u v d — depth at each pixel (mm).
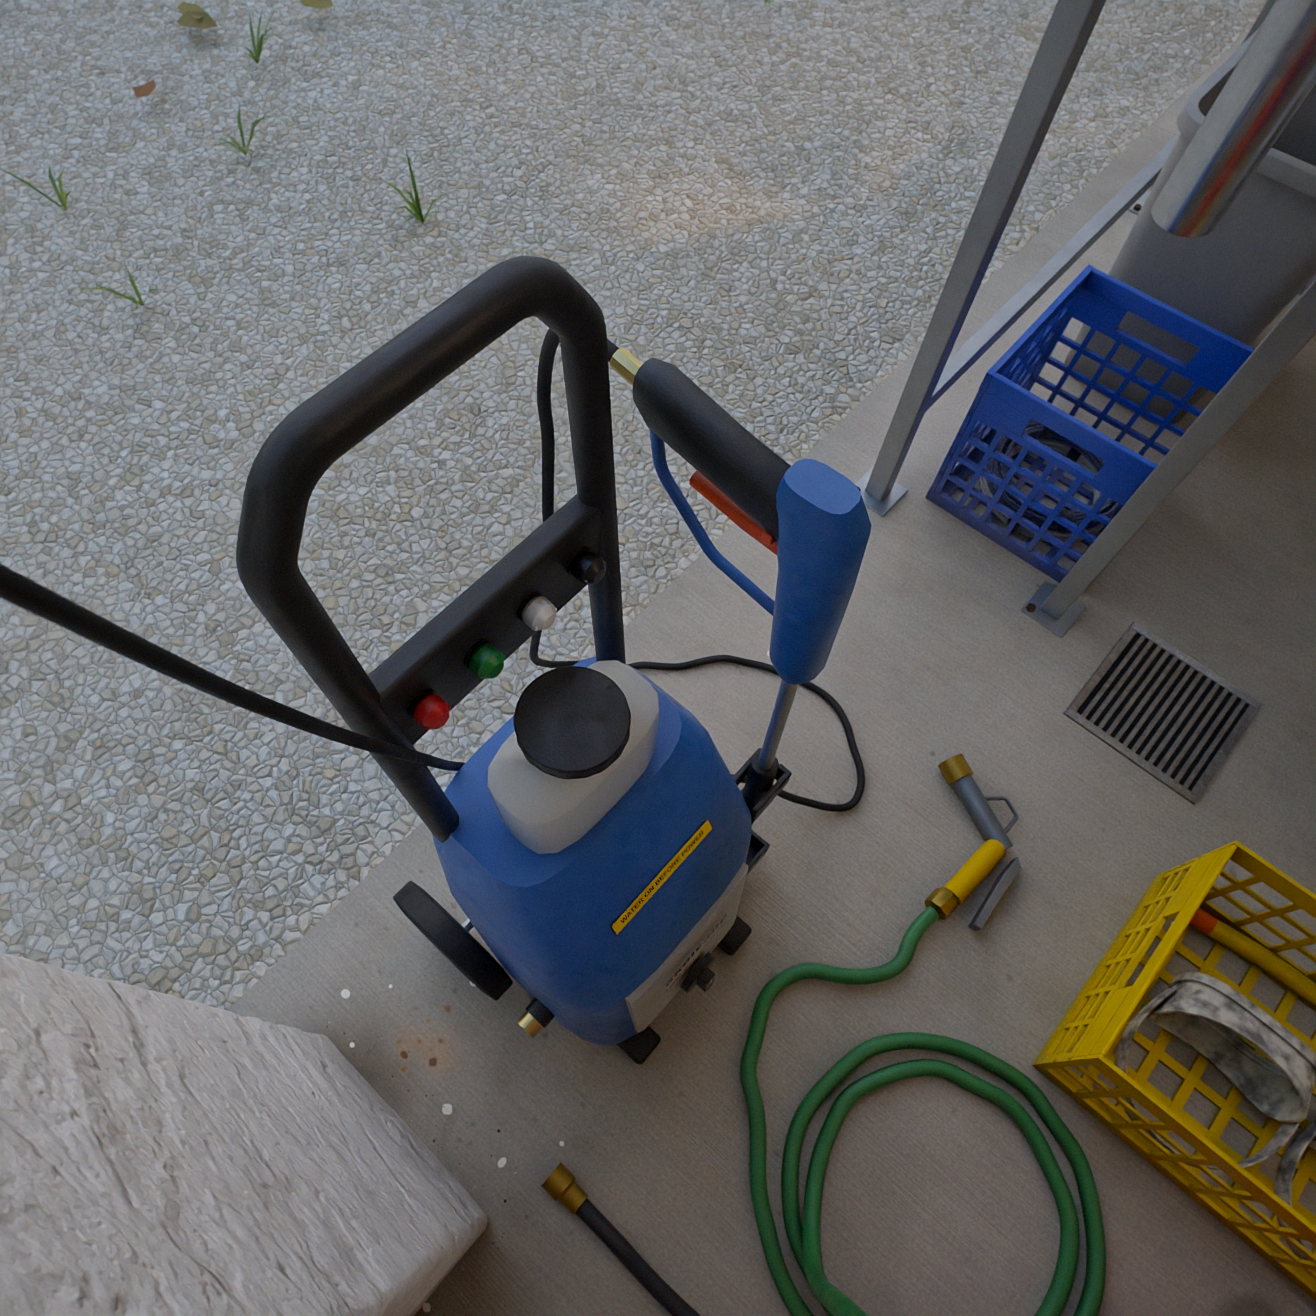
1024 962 1095
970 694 1248
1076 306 1284
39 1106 406
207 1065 628
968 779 1161
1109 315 1261
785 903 1122
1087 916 1120
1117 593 1321
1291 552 1354
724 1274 955
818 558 510
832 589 527
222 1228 449
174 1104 527
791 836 1159
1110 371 1442
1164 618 1303
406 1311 758
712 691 1246
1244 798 1188
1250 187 1135
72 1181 378
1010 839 1160
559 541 538
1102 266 1612
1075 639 1287
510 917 672
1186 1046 1057
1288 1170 963
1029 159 894
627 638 1279
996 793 1187
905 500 1388
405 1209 736
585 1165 996
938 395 1249
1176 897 1029
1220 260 1216
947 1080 1038
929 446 1434
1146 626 1297
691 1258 960
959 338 1535
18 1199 338
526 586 539
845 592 535
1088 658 1274
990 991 1080
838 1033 1058
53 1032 473
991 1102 1028
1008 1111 1012
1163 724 1227
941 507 1382
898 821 1169
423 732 556
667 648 1273
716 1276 954
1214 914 1111
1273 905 1030
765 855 1148
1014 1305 947
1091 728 1224
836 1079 1020
